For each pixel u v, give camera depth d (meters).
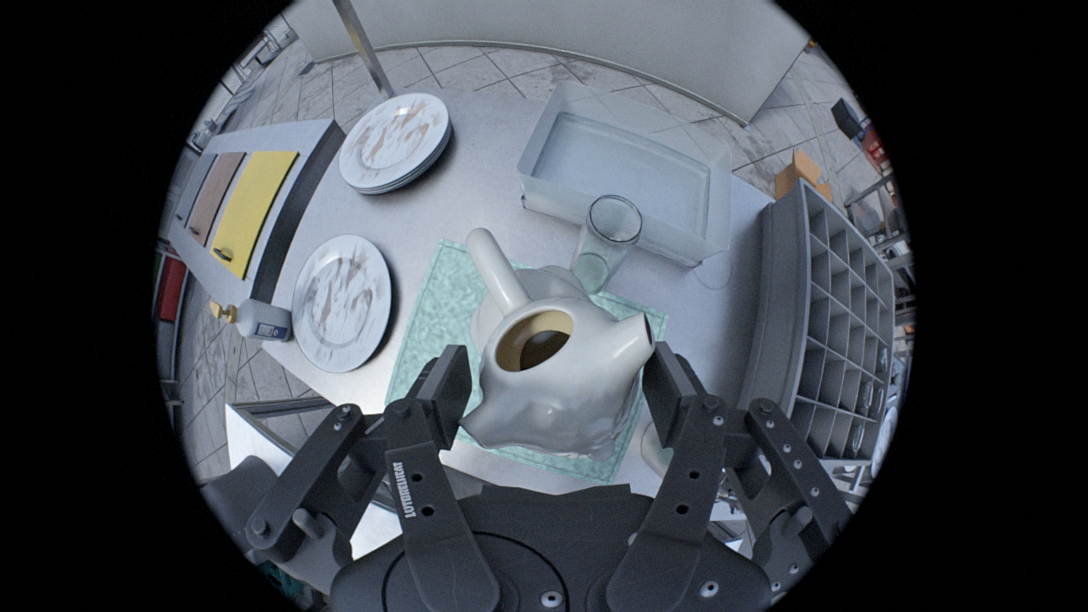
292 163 0.525
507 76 1.623
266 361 1.337
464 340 0.477
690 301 0.486
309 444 0.059
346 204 0.529
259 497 0.324
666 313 0.483
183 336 1.369
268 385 1.312
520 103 0.560
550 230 0.509
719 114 1.578
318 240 0.518
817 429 0.349
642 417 0.457
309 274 0.489
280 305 0.497
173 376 1.186
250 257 0.488
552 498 0.054
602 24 1.259
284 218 0.529
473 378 0.468
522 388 0.103
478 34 1.573
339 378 0.472
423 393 0.088
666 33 1.137
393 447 0.064
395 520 0.406
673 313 0.483
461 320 0.483
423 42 1.674
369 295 0.490
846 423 0.318
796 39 0.618
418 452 0.058
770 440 0.054
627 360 0.101
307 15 1.086
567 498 0.054
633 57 1.455
